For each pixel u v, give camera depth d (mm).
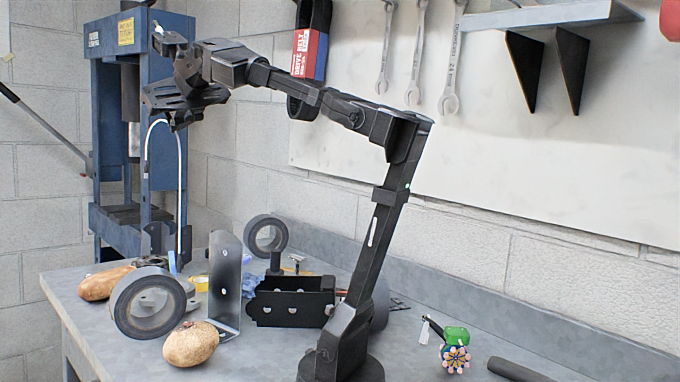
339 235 1318
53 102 1885
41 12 1806
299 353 836
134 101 1616
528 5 873
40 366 2027
